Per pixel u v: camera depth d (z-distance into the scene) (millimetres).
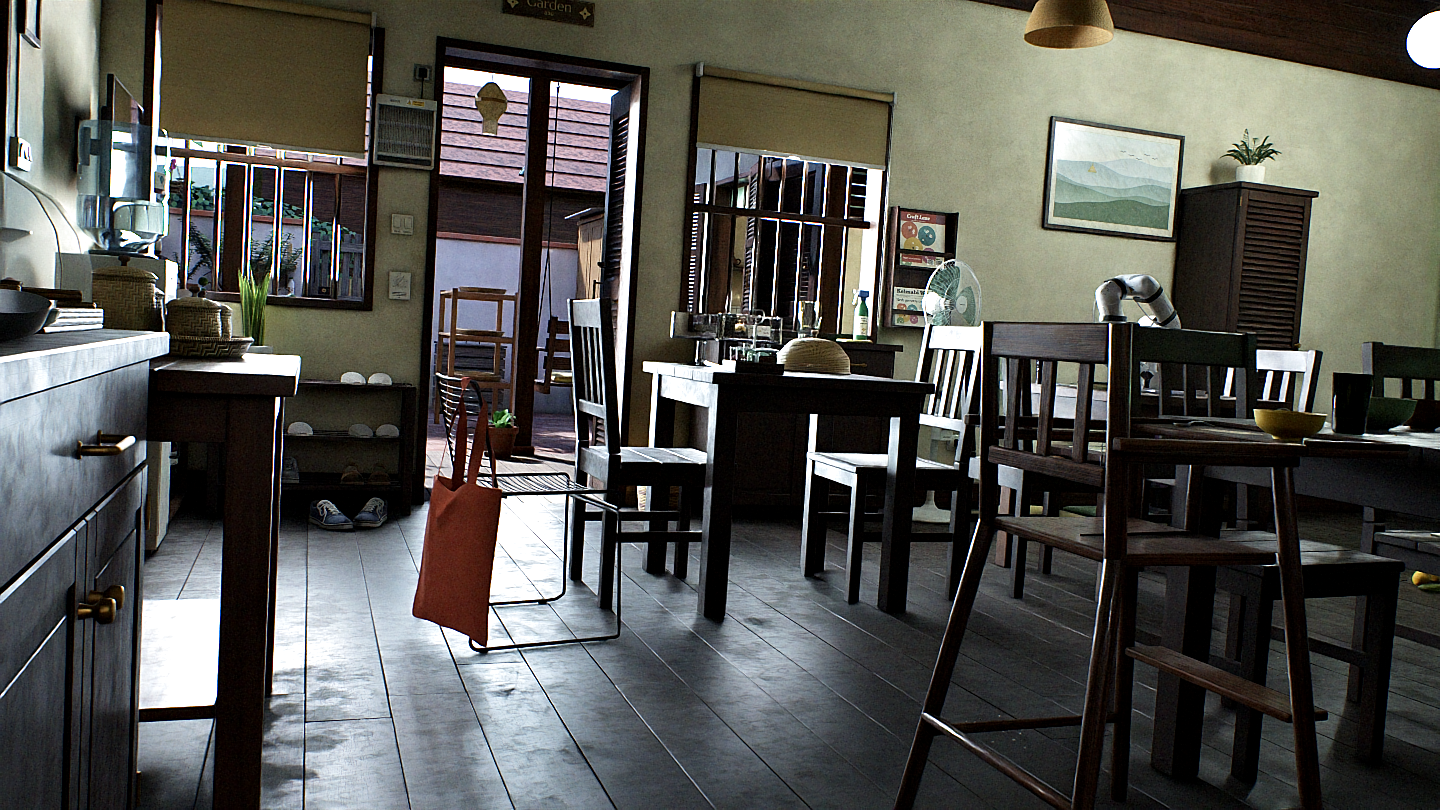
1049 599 3963
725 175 8895
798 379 3413
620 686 2689
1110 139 6257
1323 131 6794
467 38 5045
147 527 1600
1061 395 4148
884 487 3736
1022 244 6125
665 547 3994
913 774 1996
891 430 3632
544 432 8995
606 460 3422
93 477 1190
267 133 4776
